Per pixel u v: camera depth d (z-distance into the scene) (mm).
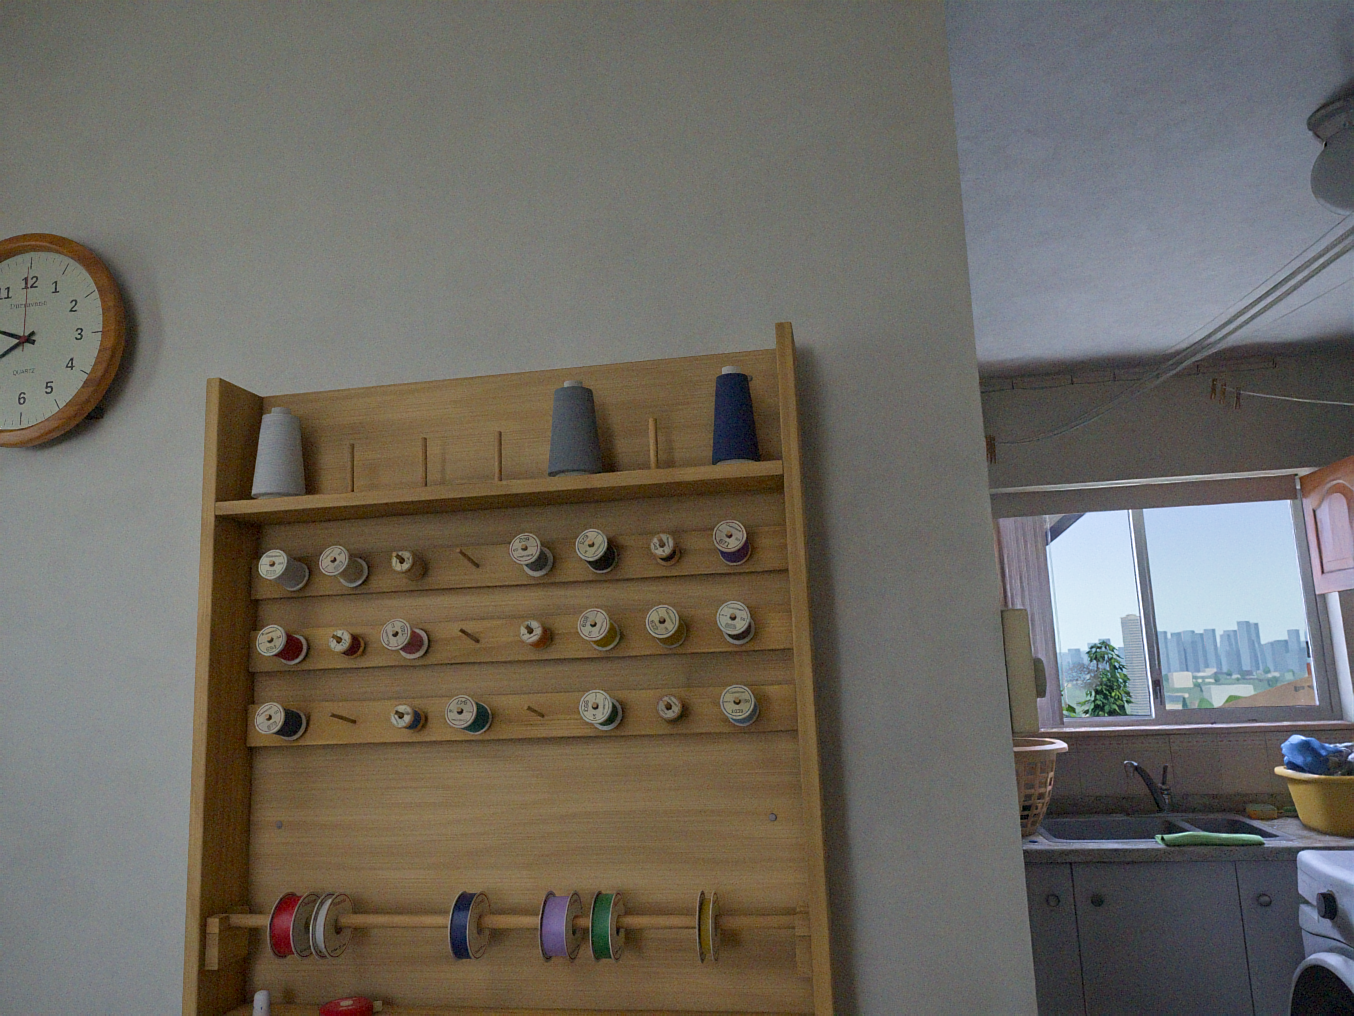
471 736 998
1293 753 2929
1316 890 2227
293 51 1186
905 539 972
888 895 924
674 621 931
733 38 1087
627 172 1085
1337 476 3097
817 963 846
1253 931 2705
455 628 1018
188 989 940
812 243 1035
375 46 1167
